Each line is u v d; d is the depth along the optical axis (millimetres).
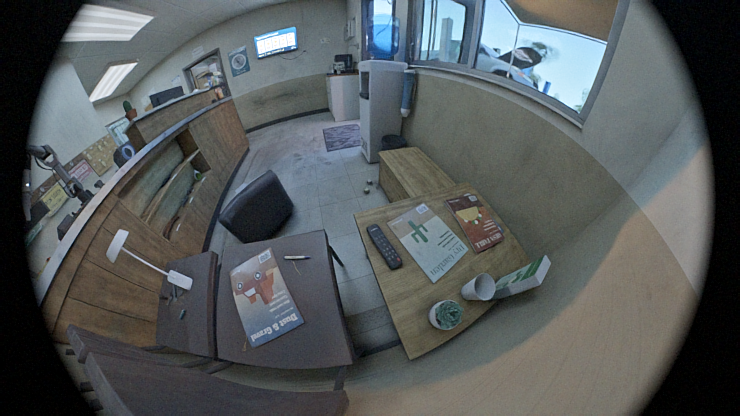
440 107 797
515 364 71
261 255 398
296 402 75
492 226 511
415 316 332
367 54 1544
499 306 316
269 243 435
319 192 1239
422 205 599
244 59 1420
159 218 415
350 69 1853
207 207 873
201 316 210
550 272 218
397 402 113
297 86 2313
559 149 242
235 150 1453
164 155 470
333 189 1263
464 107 627
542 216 362
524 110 330
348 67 1909
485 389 63
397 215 572
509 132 439
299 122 2569
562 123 197
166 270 253
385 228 533
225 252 389
